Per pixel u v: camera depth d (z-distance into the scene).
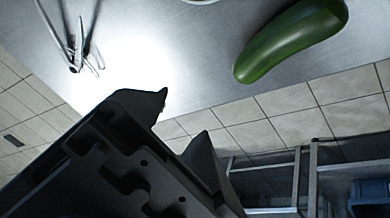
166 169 0.103
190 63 0.418
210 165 0.159
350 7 0.304
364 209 1.730
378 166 1.444
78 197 0.098
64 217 0.100
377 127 1.576
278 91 1.578
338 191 1.688
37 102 2.314
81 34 0.384
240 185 2.411
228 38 0.371
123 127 0.109
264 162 2.086
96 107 0.105
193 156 0.181
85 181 0.096
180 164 0.117
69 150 0.092
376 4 0.296
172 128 2.084
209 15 0.355
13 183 0.121
